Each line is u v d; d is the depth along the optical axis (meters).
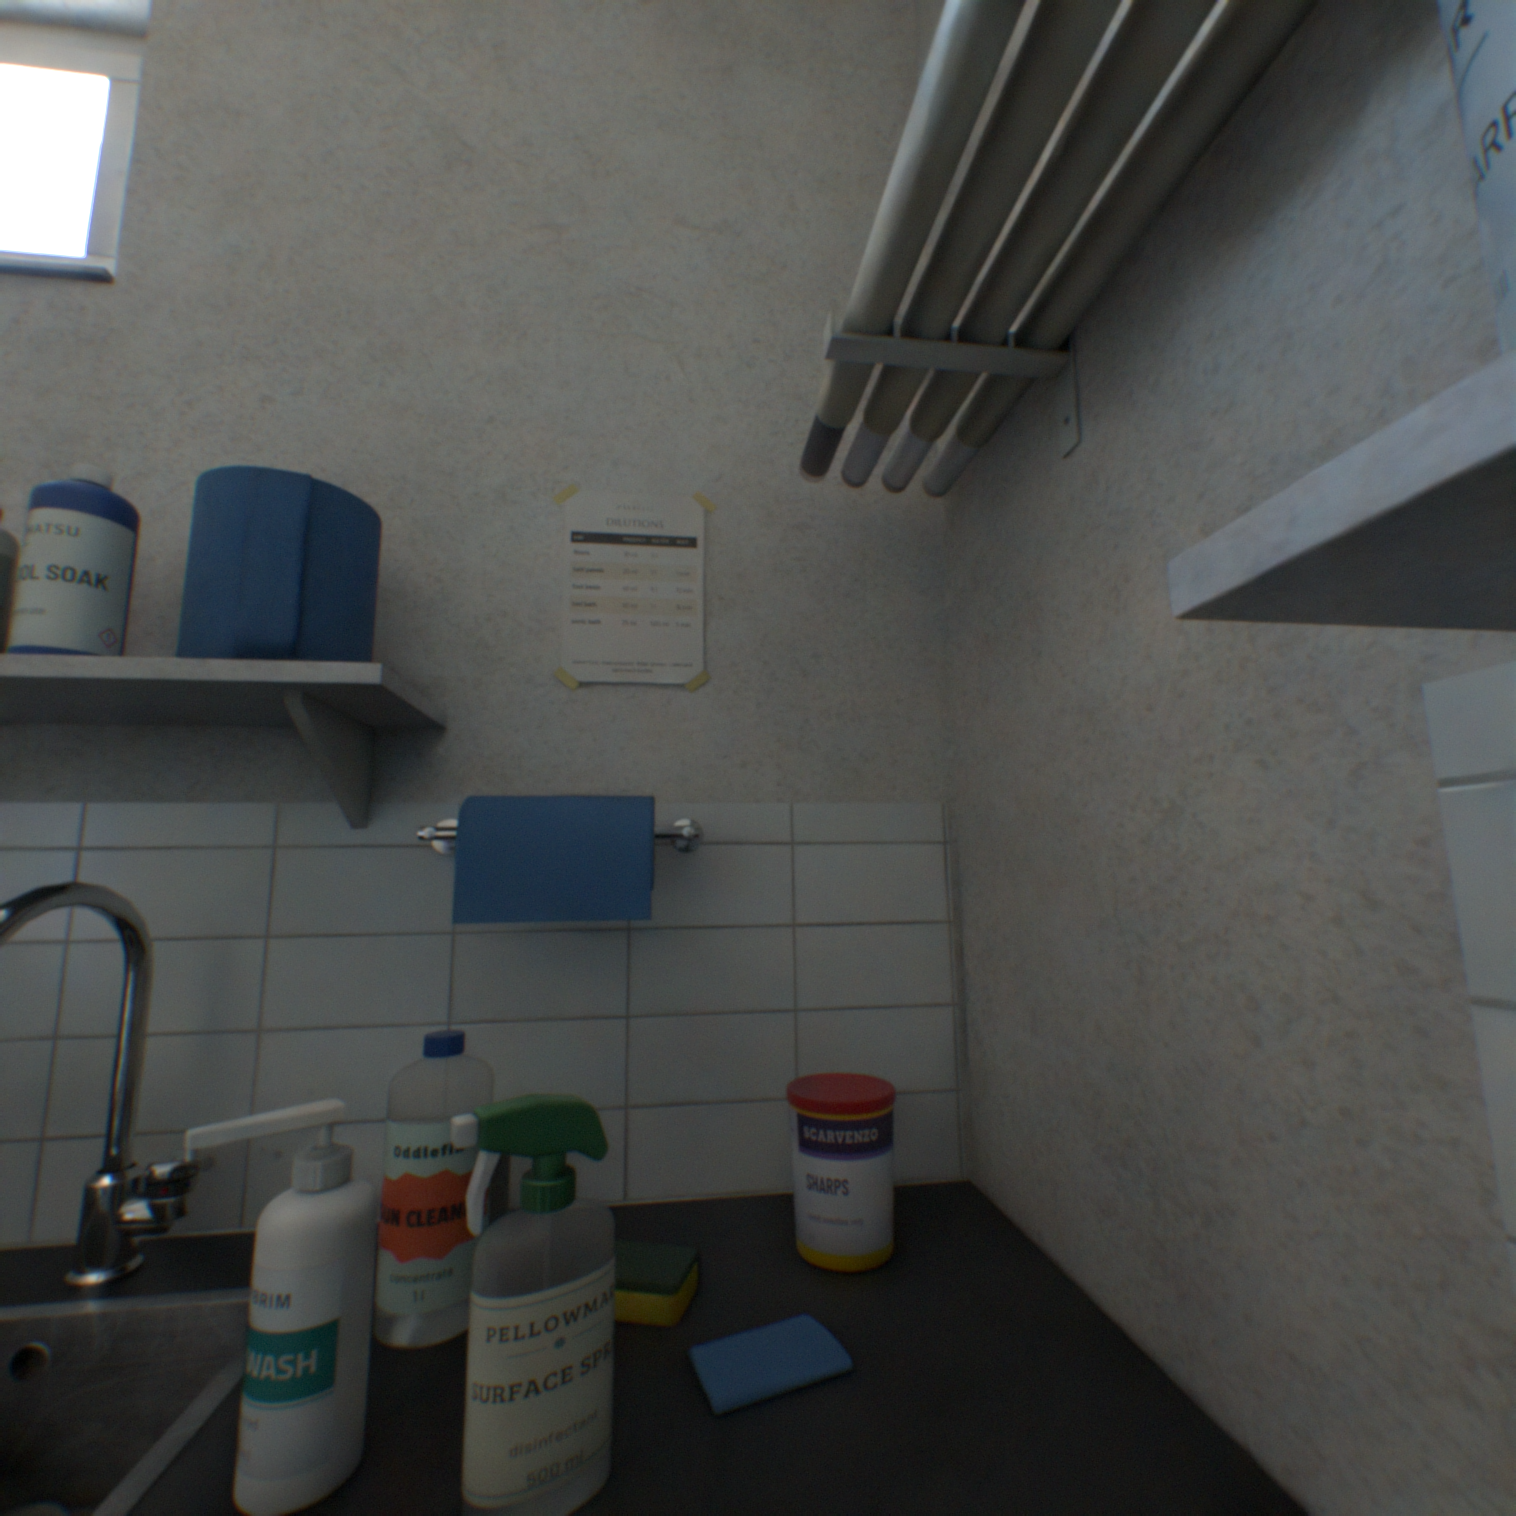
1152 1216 0.579
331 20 1.029
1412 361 0.383
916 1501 0.436
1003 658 0.842
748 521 0.998
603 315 1.016
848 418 0.800
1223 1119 0.507
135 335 0.926
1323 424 0.434
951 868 0.962
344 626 0.758
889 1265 0.698
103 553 0.752
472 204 1.015
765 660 0.971
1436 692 0.361
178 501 0.902
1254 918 0.482
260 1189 0.795
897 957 0.926
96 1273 0.684
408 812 0.874
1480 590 0.216
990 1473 0.455
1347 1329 0.414
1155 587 0.582
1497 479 0.154
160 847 0.833
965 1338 0.588
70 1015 0.796
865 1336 0.592
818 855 0.932
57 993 0.798
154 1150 0.788
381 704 0.770
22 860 0.813
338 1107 0.490
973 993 0.916
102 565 0.751
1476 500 0.163
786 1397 0.524
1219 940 0.512
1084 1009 0.675
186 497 0.904
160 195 0.958
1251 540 0.206
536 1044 0.854
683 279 1.041
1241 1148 0.491
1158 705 0.577
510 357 0.988
